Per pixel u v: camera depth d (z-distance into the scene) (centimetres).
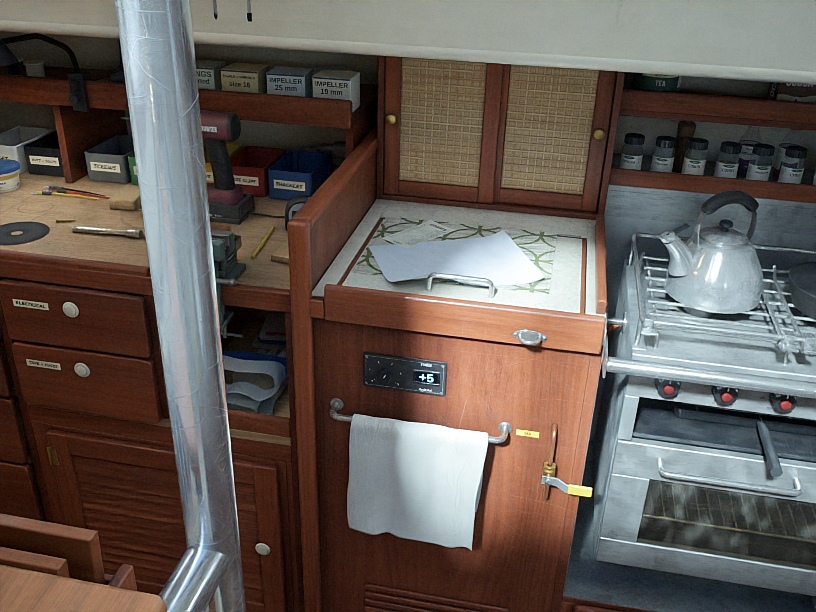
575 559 167.7
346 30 136.1
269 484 163.4
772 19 121.2
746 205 140.9
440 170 176.8
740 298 140.8
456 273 148.1
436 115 171.2
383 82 169.7
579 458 143.5
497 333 133.4
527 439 143.9
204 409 43.8
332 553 166.7
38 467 177.8
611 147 166.2
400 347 140.6
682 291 144.3
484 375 139.7
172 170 37.4
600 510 157.1
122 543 181.4
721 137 187.8
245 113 172.8
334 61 198.1
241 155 195.7
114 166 190.7
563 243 162.2
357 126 174.6
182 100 36.4
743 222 171.2
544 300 139.8
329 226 147.3
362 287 142.4
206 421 44.2
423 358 140.7
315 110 169.3
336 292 136.2
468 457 142.0
